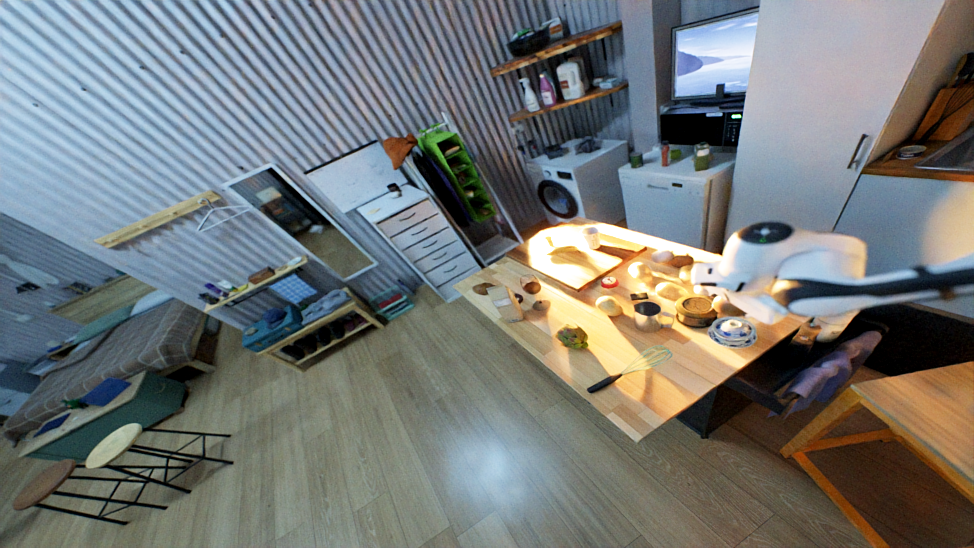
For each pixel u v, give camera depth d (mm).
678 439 1535
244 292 2445
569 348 1127
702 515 1303
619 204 2918
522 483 1608
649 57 1967
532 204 3414
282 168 2246
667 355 981
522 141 2916
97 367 3123
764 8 1241
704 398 1139
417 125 2488
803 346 832
